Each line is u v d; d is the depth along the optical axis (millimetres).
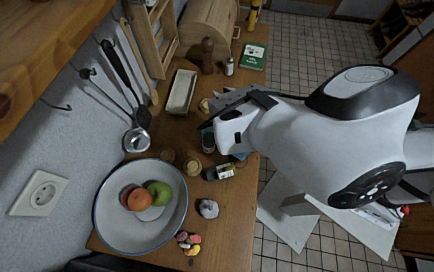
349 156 150
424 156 227
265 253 1219
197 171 560
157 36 667
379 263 1214
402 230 1230
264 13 2534
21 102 106
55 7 130
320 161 162
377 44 2297
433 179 430
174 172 515
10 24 120
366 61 2142
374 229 665
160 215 515
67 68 341
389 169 141
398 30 2096
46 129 323
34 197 313
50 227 369
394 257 1233
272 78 1965
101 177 505
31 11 127
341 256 1226
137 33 519
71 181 401
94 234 497
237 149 273
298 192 1400
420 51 1116
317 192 169
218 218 525
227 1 807
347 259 1219
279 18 2489
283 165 199
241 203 546
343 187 150
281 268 1184
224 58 791
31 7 129
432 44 1069
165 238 439
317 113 196
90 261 473
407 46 1814
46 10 128
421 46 1091
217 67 809
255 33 931
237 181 577
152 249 417
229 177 582
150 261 473
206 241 498
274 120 219
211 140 530
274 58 2113
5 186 276
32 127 299
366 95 170
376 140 154
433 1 1854
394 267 1207
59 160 361
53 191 354
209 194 555
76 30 133
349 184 147
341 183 150
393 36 2135
